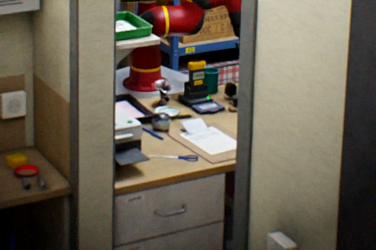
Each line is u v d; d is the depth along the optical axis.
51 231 3.742
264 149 2.496
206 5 4.294
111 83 3.497
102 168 3.562
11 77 3.767
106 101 3.505
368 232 2.116
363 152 2.099
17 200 3.480
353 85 2.102
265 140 2.488
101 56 3.454
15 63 3.761
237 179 2.601
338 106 2.223
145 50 4.815
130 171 3.795
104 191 3.589
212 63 5.766
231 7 4.336
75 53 3.411
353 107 2.110
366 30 2.046
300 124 2.353
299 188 2.386
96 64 3.453
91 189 3.562
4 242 3.720
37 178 3.577
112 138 3.552
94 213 3.591
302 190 2.377
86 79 3.449
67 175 3.616
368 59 2.051
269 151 2.478
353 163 2.132
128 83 4.894
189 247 3.887
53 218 3.711
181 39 5.617
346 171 2.155
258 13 2.451
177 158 3.907
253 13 2.452
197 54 5.902
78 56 3.415
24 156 3.698
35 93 3.802
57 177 3.622
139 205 3.737
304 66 2.314
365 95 2.072
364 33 2.053
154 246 3.811
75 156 3.507
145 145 4.011
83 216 3.574
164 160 3.888
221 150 3.973
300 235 2.405
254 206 2.565
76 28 3.386
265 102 2.469
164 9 4.755
